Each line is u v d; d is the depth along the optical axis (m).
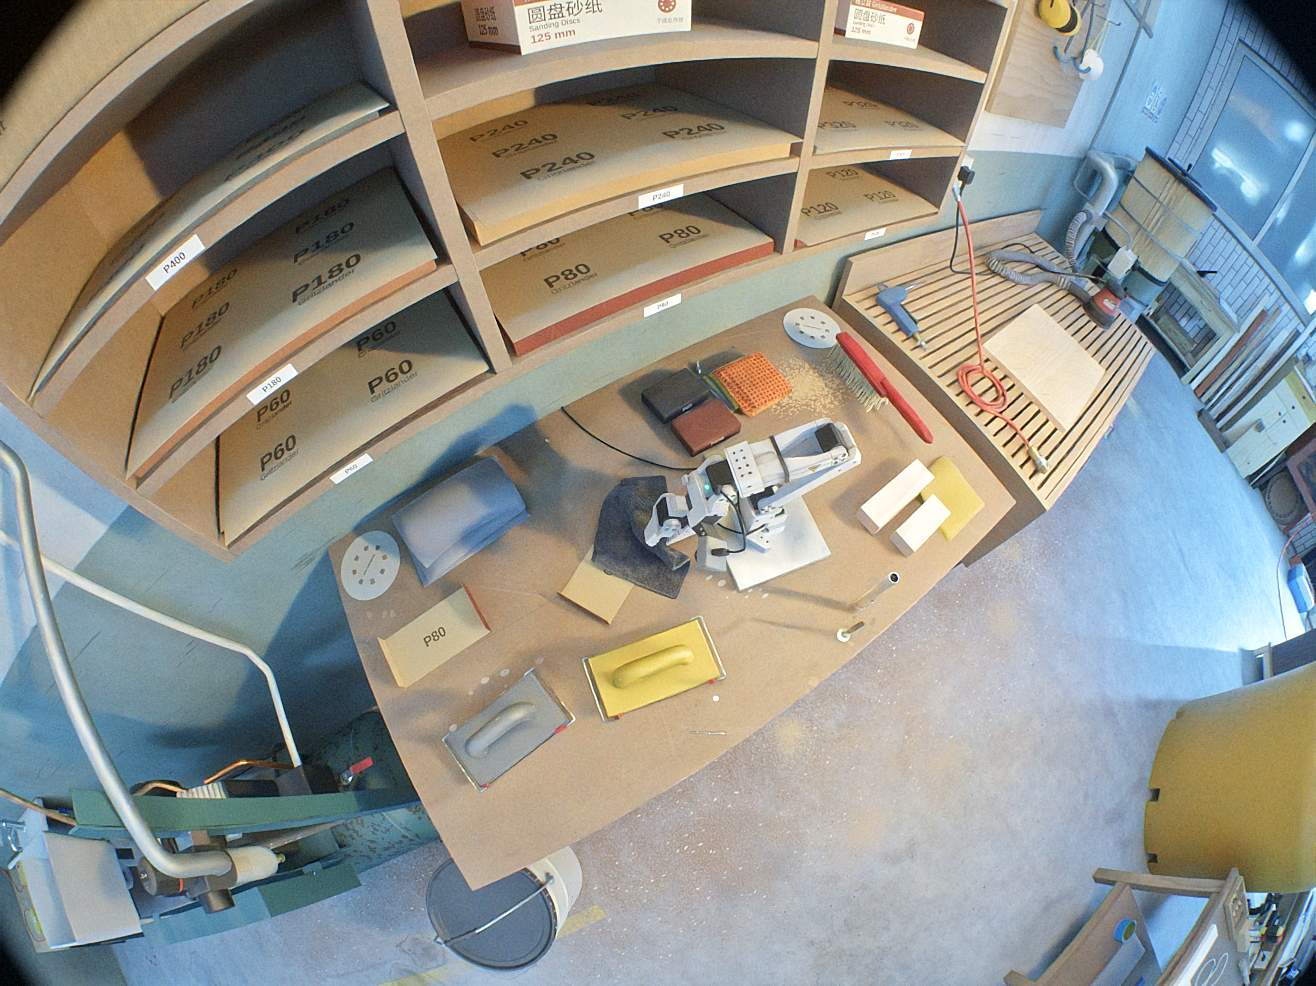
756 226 0.443
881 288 0.987
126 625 0.472
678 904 1.150
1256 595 1.406
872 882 1.146
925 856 1.166
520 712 0.556
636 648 0.638
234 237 0.284
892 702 1.396
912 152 0.382
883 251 0.902
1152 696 1.289
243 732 0.981
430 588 0.696
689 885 1.177
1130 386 0.903
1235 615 1.379
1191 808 0.823
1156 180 0.822
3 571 0.206
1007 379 0.878
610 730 0.612
